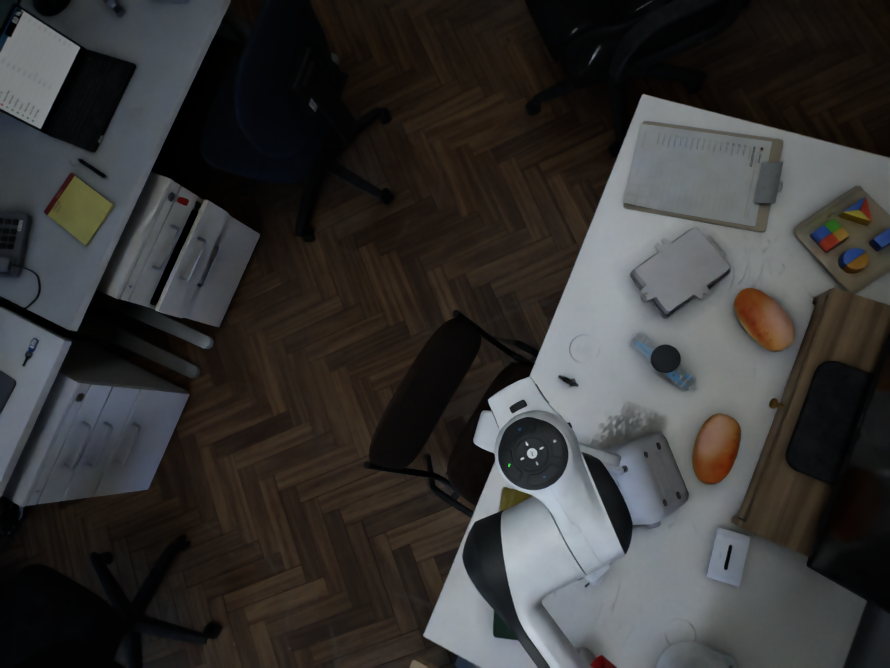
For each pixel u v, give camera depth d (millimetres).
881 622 1133
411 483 2146
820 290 1278
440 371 1451
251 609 2200
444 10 2446
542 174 2230
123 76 1812
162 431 2294
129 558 2349
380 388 2233
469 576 611
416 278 2274
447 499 1686
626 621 1255
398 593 2090
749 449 1258
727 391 1287
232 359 2394
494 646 1307
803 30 2099
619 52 1620
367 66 2483
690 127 1399
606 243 1402
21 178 1852
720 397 1288
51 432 1820
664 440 1289
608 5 1722
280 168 1925
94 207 1758
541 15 1761
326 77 1715
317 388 2289
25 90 1776
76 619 1813
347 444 2225
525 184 2239
